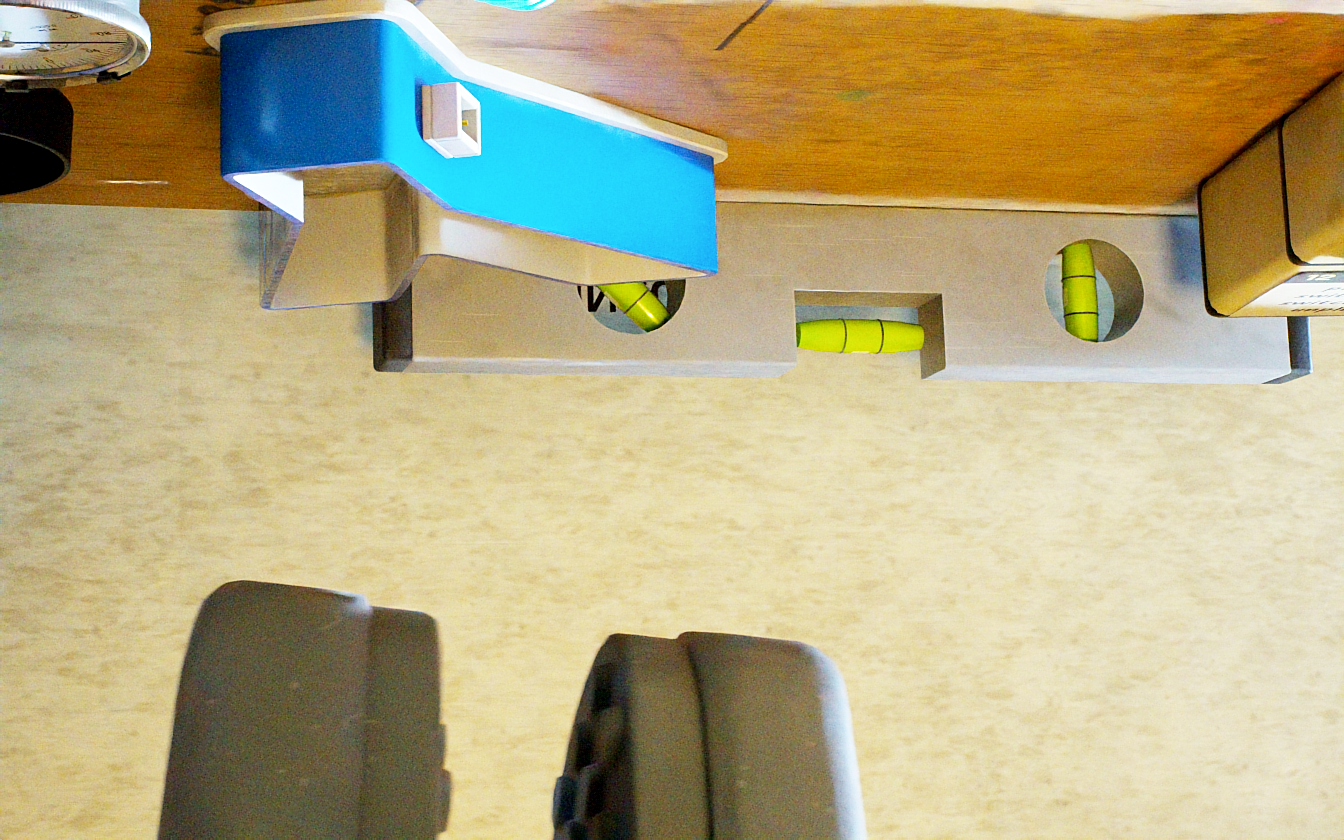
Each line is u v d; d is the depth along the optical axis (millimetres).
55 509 742
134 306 758
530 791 764
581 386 791
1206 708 829
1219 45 614
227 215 771
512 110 621
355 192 711
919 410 820
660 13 576
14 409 744
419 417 776
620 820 105
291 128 559
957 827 799
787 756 106
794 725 107
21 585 735
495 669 768
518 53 603
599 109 643
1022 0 575
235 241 770
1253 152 699
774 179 733
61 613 737
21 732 728
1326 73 641
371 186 707
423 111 577
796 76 629
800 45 604
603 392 793
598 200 644
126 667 739
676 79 629
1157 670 827
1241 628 838
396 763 102
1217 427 848
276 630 105
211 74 612
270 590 108
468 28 583
